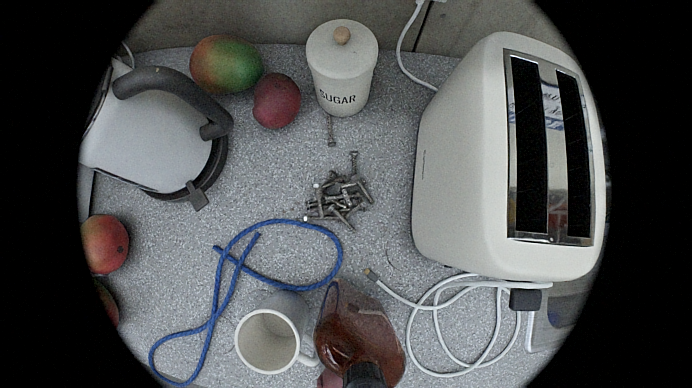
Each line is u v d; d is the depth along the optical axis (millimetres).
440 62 411
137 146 236
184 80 211
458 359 337
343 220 353
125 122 211
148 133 242
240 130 393
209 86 347
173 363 335
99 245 291
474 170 197
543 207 186
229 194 377
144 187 303
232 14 350
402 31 348
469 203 198
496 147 190
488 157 189
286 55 414
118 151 220
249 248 354
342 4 328
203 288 355
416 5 317
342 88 308
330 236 359
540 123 198
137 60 419
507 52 203
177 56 417
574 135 208
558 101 196
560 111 194
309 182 379
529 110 215
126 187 380
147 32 370
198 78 339
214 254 363
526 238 178
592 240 176
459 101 234
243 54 337
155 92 251
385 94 401
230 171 383
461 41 375
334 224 369
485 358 337
